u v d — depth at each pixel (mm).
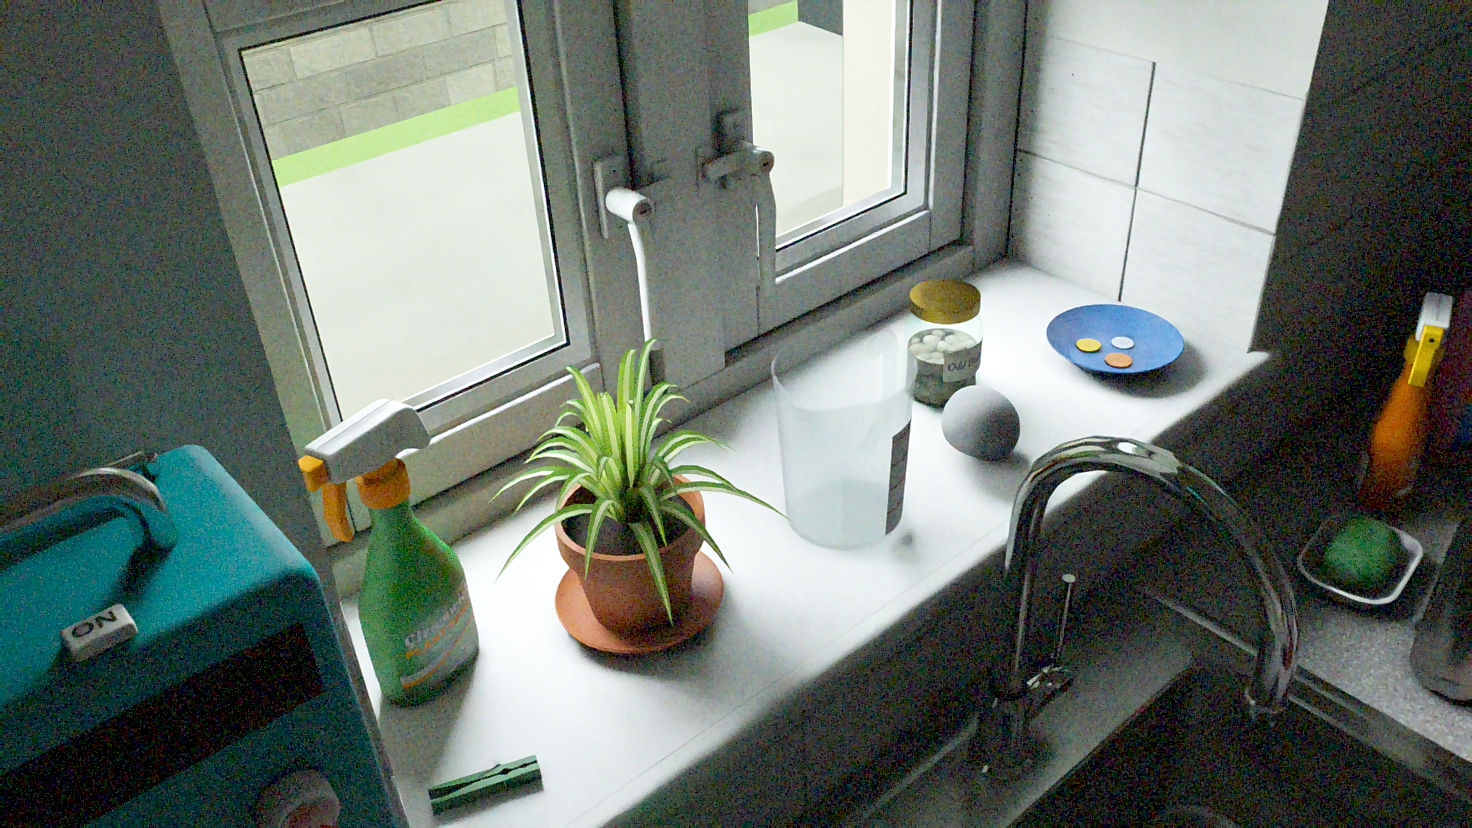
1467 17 1223
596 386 1081
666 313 1079
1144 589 1168
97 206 446
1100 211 1273
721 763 836
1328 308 1294
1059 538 1090
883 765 1016
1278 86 1074
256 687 339
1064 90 1246
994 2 1202
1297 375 1315
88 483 325
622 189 982
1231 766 1129
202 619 324
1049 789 987
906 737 1039
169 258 470
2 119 415
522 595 963
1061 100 1254
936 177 1280
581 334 1060
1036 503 846
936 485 1054
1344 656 1092
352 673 615
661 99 979
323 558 574
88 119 432
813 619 926
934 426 1125
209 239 478
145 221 459
